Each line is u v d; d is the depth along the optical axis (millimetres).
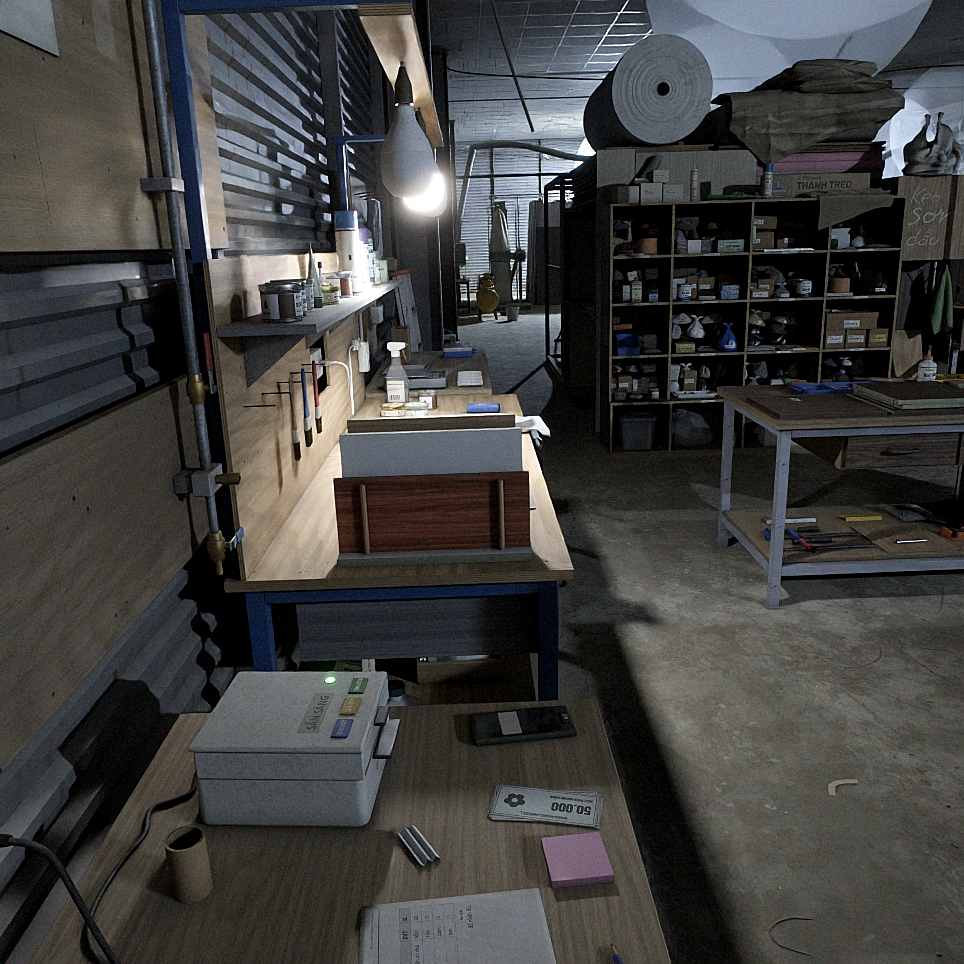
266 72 2645
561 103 17143
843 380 3801
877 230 5890
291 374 2101
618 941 892
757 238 5831
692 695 2764
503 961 871
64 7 1064
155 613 1534
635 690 2808
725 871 1988
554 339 12712
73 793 1242
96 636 1126
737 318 5883
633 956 873
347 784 1057
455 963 871
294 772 1057
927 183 5629
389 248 5710
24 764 1072
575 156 19032
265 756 1052
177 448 1462
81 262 1331
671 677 2883
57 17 1045
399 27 1460
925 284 6233
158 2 1401
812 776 2326
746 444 5995
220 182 1729
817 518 3849
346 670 2425
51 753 1185
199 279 1501
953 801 2200
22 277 1152
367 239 2803
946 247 5750
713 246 5670
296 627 2743
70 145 1071
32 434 1124
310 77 3303
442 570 1649
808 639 3117
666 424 5922
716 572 3772
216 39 2038
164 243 1397
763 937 1794
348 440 1699
